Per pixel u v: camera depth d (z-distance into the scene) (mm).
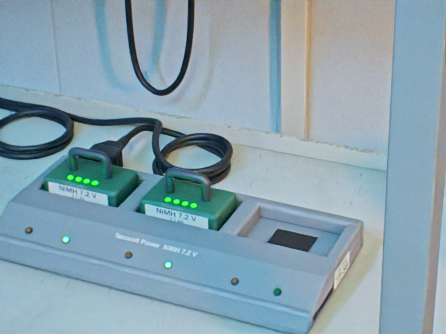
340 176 1149
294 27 1159
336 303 979
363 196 1118
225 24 1202
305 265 963
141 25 1238
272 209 1040
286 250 981
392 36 1142
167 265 979
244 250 982
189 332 948
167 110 1277
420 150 716
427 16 673
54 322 960
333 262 966
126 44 1256
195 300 958
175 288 968
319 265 963
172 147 1171
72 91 1311
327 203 1108
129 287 977
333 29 1161
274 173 1155
